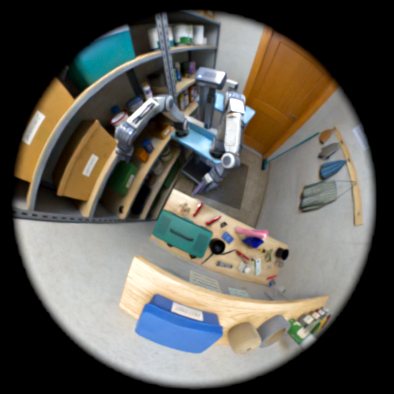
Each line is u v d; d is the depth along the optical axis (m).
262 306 0.138
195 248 0.589
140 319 0.089
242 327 0.112
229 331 0.120
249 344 0.061
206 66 0.680
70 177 0.236
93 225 0.399
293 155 1.070
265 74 0.495
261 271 0.685
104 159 0.398
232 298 0.155
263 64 0.385
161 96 0.329
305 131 0.744
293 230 0.761
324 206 0.443
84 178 0.317
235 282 0.612
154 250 0.619
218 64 0.606
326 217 0.396
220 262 0.692
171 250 0.735
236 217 1.605
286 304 0.129
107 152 0.397
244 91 0.836
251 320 0.129
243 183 1.711
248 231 0.561
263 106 0.940
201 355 0.073
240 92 0.889
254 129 1.424
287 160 1.219
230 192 1.681
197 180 1.483
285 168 1.242
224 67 0.623
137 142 0.851
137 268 0.162
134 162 0.808
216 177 0.412
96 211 0.557
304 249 0.525
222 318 0.137
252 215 1.608
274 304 0.135
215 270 0.703
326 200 0.413
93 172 0.360
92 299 0.102
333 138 0.304
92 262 0.210
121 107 0.509
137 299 0.146
